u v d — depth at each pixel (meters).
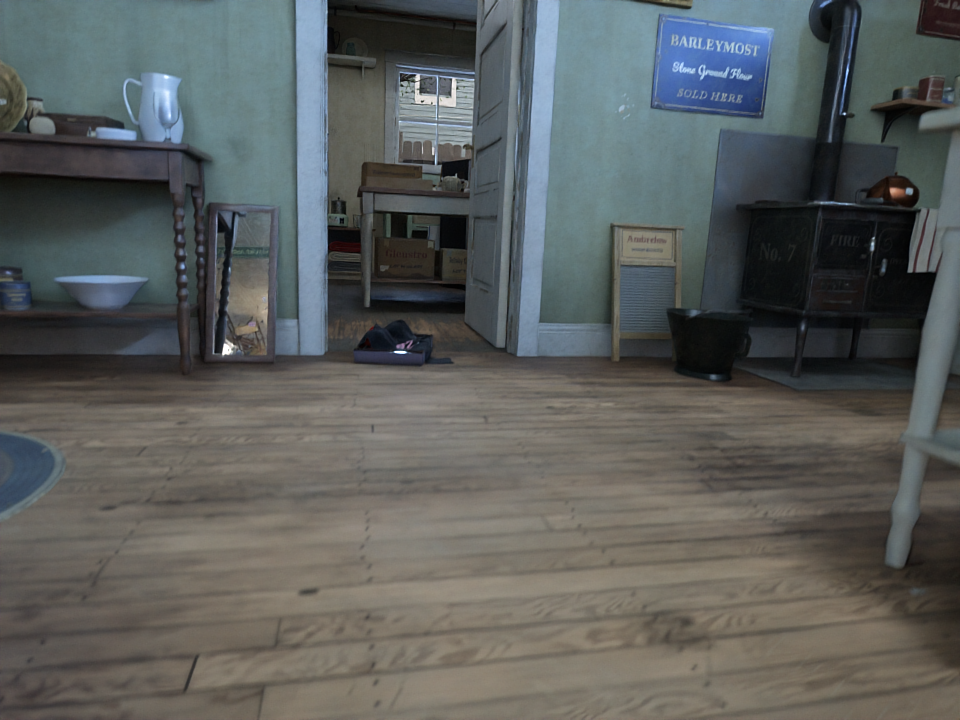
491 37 3.060
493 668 0.786
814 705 0.746
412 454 1.522
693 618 0.910
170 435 1.573
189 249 2.449
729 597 0.968
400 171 4.546
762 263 2.746
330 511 1.198
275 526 1.128
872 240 2.429
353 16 6.217
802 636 0.878
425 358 2.567
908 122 2.998
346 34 6.374
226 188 2.431
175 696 0.713
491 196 3.051
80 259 2.375
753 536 1.176
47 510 1.144
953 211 0.965
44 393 1.883
